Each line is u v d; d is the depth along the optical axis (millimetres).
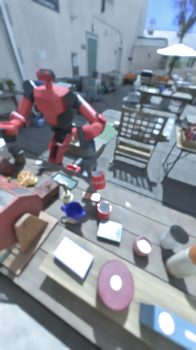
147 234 692
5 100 2810
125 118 4151
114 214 765
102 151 2572
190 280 558
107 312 403
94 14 4506
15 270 522
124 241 656
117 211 782
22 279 516
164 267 586
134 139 1988
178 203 1750
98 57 5671
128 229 704
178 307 424
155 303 427
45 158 2255
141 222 741
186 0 7451
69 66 4236
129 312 407
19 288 803
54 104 880
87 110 835
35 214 592
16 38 2613
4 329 358
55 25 3299
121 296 370
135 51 9889
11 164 905
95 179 665
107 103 5363
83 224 705
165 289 456
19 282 509
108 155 2483
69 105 869
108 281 393
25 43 2797
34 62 3119
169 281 549
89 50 4926
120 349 410
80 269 448
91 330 434
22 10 2548
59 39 3546
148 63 10014
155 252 629
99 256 515
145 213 788
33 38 2913
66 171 1012
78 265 456
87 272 474
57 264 484
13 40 2504
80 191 874
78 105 849
